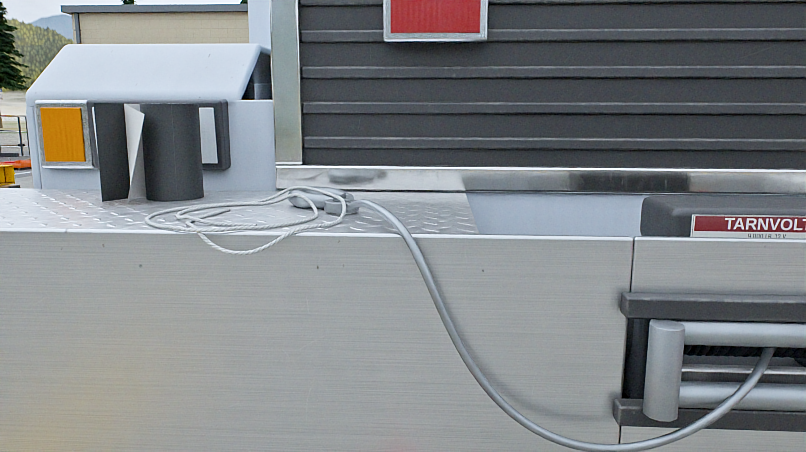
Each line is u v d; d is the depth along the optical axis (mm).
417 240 594
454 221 671
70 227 628
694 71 879
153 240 610
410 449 634
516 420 591
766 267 579
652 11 874
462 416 624
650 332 562
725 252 578
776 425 585
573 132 911
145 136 810
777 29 863
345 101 923
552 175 909
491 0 878
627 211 924
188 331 625
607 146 905
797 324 567
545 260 590
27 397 649
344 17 901
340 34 899
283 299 613
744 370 614
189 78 960
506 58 898
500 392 617
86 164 945
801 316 565
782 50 874
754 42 874
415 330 610
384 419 629
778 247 575
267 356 625
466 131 920
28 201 815
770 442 609
